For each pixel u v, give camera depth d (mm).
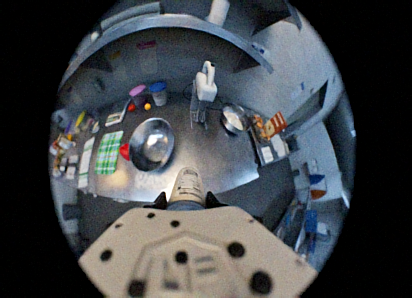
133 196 258
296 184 2042
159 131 374
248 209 1253
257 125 638
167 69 380
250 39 202
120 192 237
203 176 384
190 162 392
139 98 400
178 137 422
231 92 633
